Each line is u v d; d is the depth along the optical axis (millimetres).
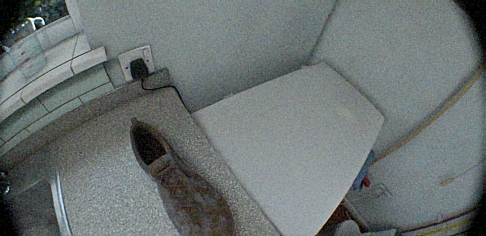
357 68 787
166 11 319
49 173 237
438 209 505
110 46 287
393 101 677
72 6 232
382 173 862
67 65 219
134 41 323
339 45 813
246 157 459
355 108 705
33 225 226
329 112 641
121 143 346
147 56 370
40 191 226
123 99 402
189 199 237
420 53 461
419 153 609
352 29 704
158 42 370
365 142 583
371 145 581
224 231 233
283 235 347
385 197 848
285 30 653
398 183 767
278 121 558
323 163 489
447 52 338
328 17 770
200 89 618
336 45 828
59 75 207
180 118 424
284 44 733
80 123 337
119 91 376
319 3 627
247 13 471
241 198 333
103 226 228
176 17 348
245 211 317
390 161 791
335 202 414
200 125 494
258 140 499
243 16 472
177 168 251
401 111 653
